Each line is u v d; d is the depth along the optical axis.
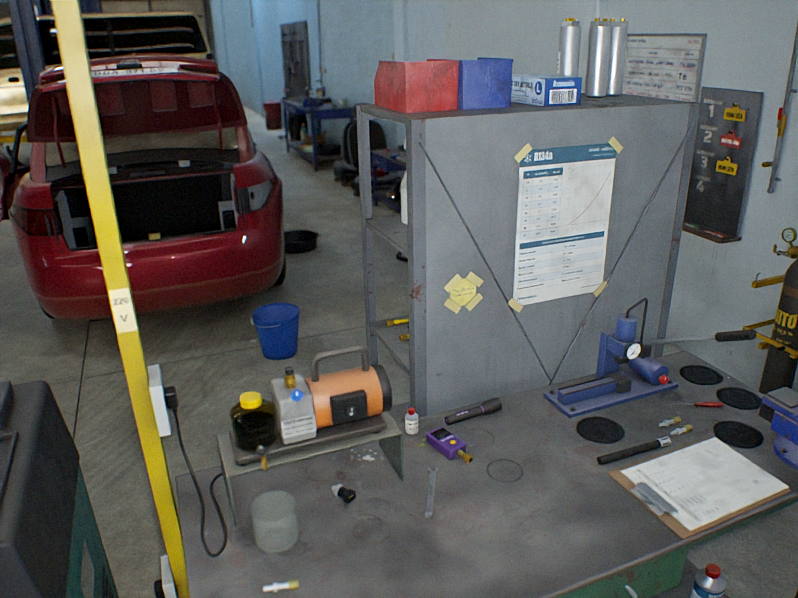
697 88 3.316
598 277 1.773
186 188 4.320
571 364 1.866
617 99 1.794
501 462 1.446
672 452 1.456
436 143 1.452
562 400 1.637
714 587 1.693
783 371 2.905
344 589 1.116
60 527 1.189
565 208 1.647
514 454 1.473
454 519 1.277
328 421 1.286
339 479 1.402
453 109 1.571
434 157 1.463
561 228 1.665
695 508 1.278
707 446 1.471
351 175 8.015
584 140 1.603
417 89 1.517
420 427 1.584
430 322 1.622
